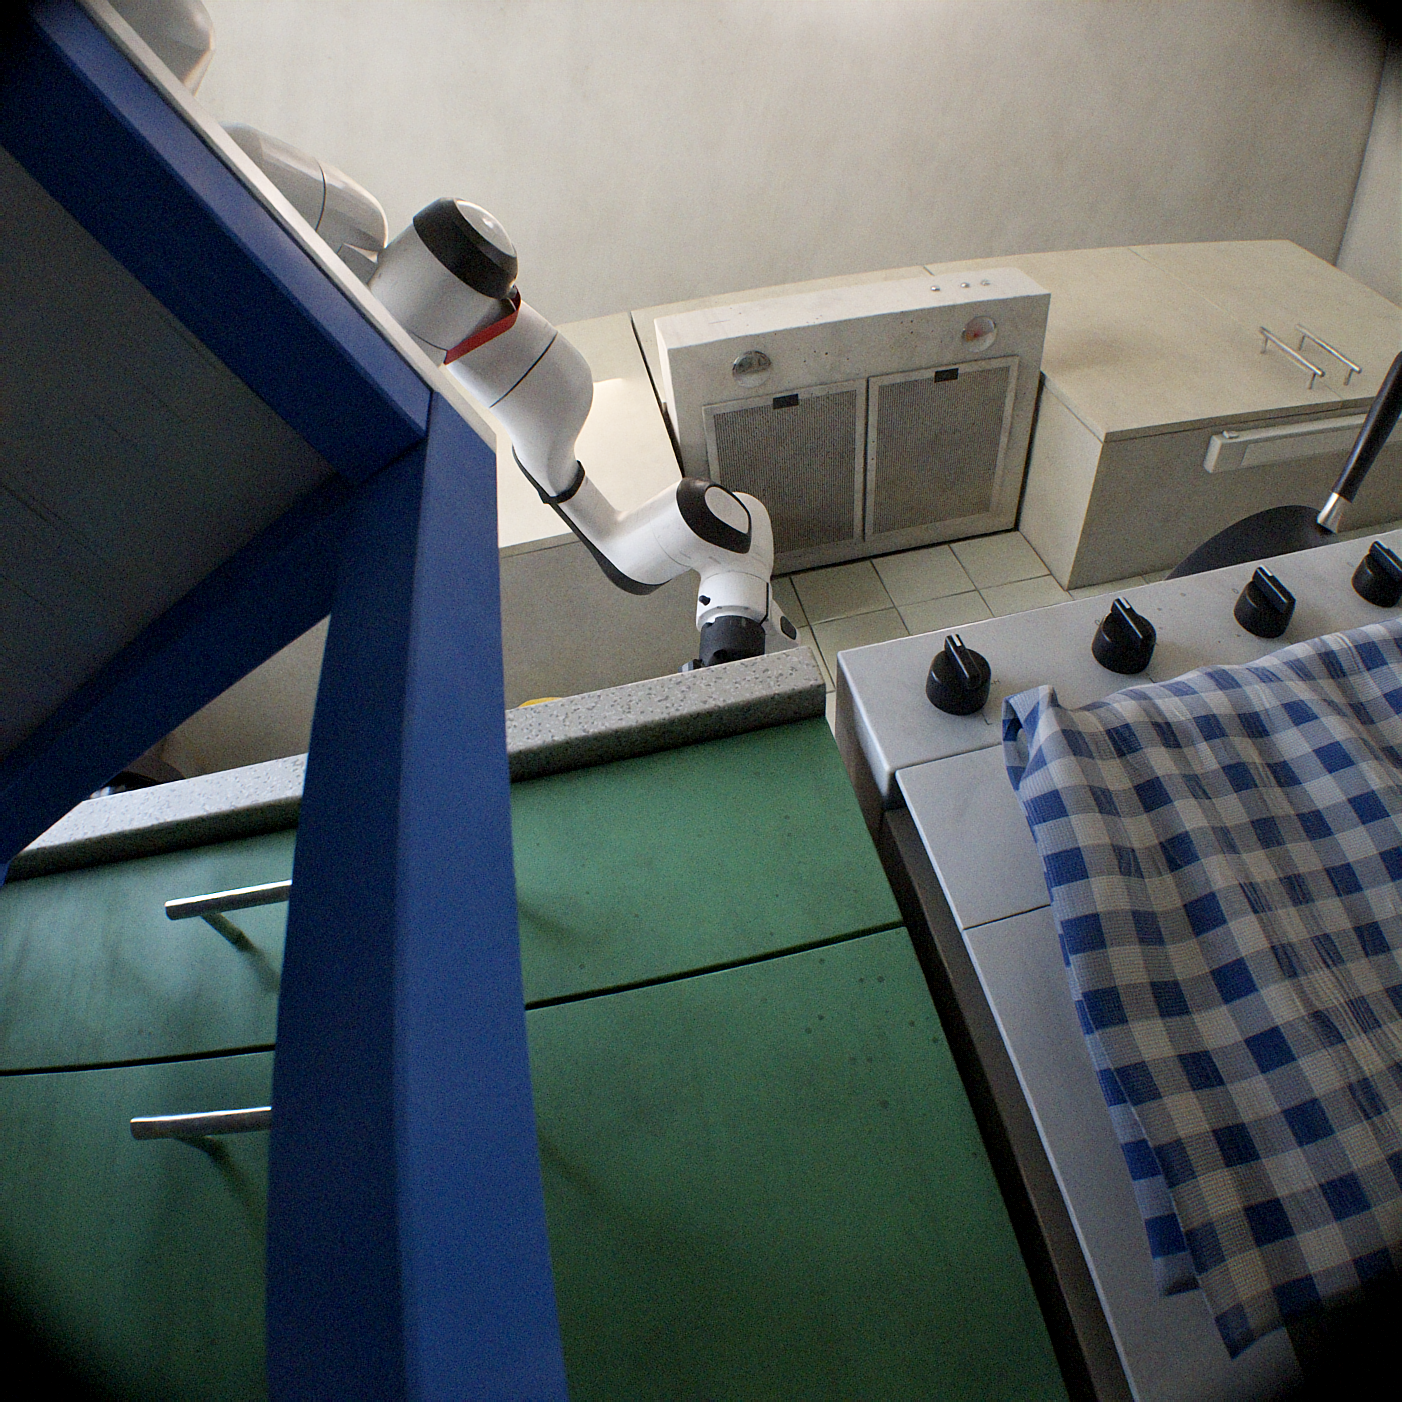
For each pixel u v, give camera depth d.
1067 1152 0.312
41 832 0.363
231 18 1.279
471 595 0.235
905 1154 0.343
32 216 0.209
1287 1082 0.246
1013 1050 0.346
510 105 1.534
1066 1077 0.334
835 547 1.451
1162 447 1.187
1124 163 1.807
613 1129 0.365
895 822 0.484
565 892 0.455
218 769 1.310
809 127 1.670
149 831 0.490
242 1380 0.289
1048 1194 0.336
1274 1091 0.247
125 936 0.458
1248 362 1.269
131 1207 0.345
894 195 1.810
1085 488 1.242
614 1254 0.326
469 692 0.208
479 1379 0.103
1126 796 0.344
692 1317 0.305
